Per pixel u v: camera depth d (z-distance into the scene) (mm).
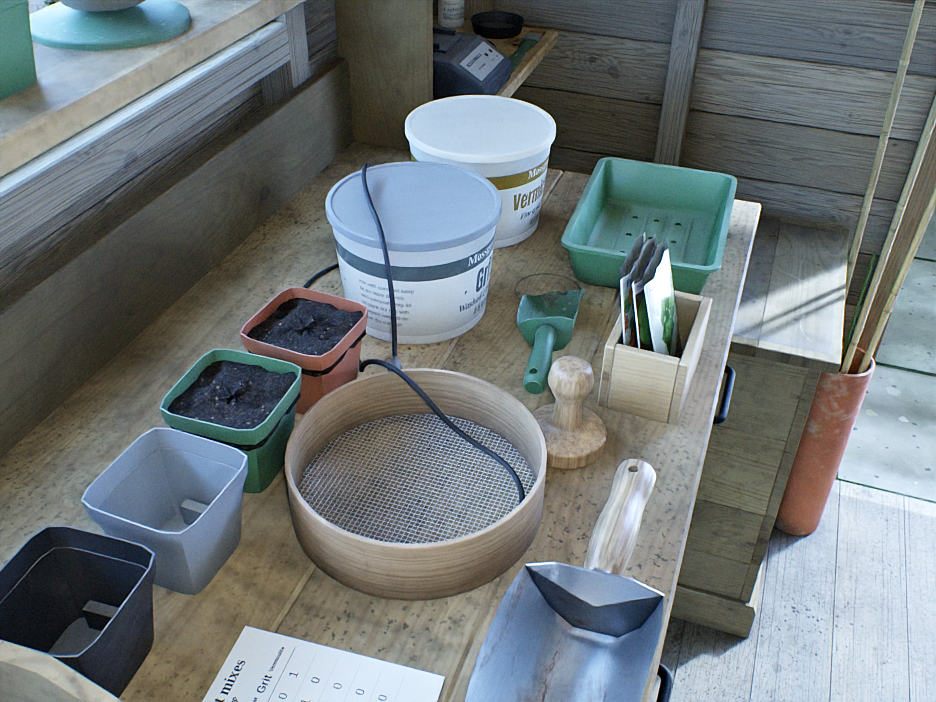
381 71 1237
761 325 1391
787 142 1641
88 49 669
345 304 850
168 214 937
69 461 789
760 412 1428
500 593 686
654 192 1158
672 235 1112
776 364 1370
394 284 881
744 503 1543
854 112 1575
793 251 1565
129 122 875
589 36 1652
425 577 664
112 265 872
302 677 626
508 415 789
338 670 630
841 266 1529
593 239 1098
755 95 1614
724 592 1677
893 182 1619
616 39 1639
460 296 908
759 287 1474
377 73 1241
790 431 1430
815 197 1680
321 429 783
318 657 638
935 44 1476
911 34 1322
